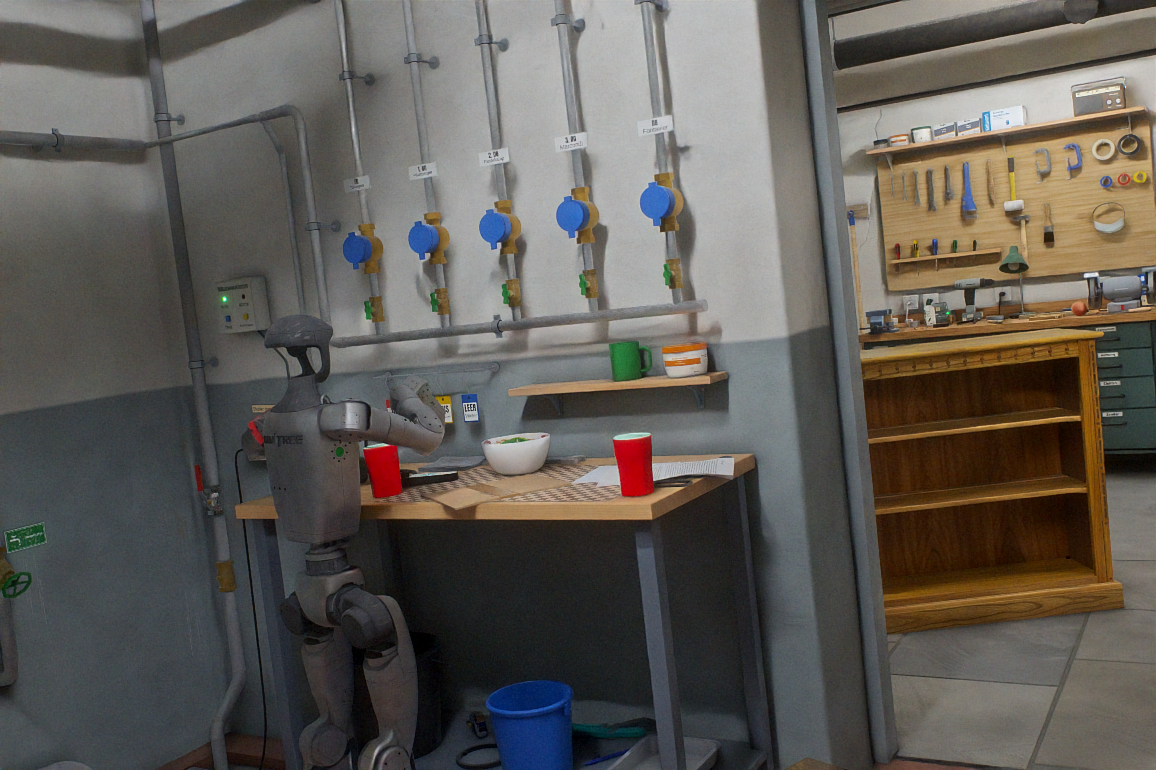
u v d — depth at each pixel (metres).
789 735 2.728
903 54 4.176
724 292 2.673
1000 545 4.239
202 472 3.650
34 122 3.266
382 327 3.087
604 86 2.763
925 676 3.525
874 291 7.113
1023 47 4.372
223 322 3.433
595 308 2.740
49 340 3.264
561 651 3.030
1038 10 3.901
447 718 3.123
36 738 3.157
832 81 2.871
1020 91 6.547
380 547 3.200
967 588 3.998
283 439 2.382
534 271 2.930
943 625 3.947
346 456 2.389
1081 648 3.606
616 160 2.772
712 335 2.703
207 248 3.514
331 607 2.396
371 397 3.259
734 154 2.619
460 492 2.552
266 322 3.397
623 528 2.889
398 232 3.135
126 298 3.496
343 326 3.279
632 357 2.726
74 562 3.291
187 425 3.655
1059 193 6.471
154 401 3.564
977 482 4.220
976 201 6.702
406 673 2.413
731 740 2.756
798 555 2.659
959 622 3.947
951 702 3.293
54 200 3.305
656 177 2.606
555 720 2.581
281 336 2.362
